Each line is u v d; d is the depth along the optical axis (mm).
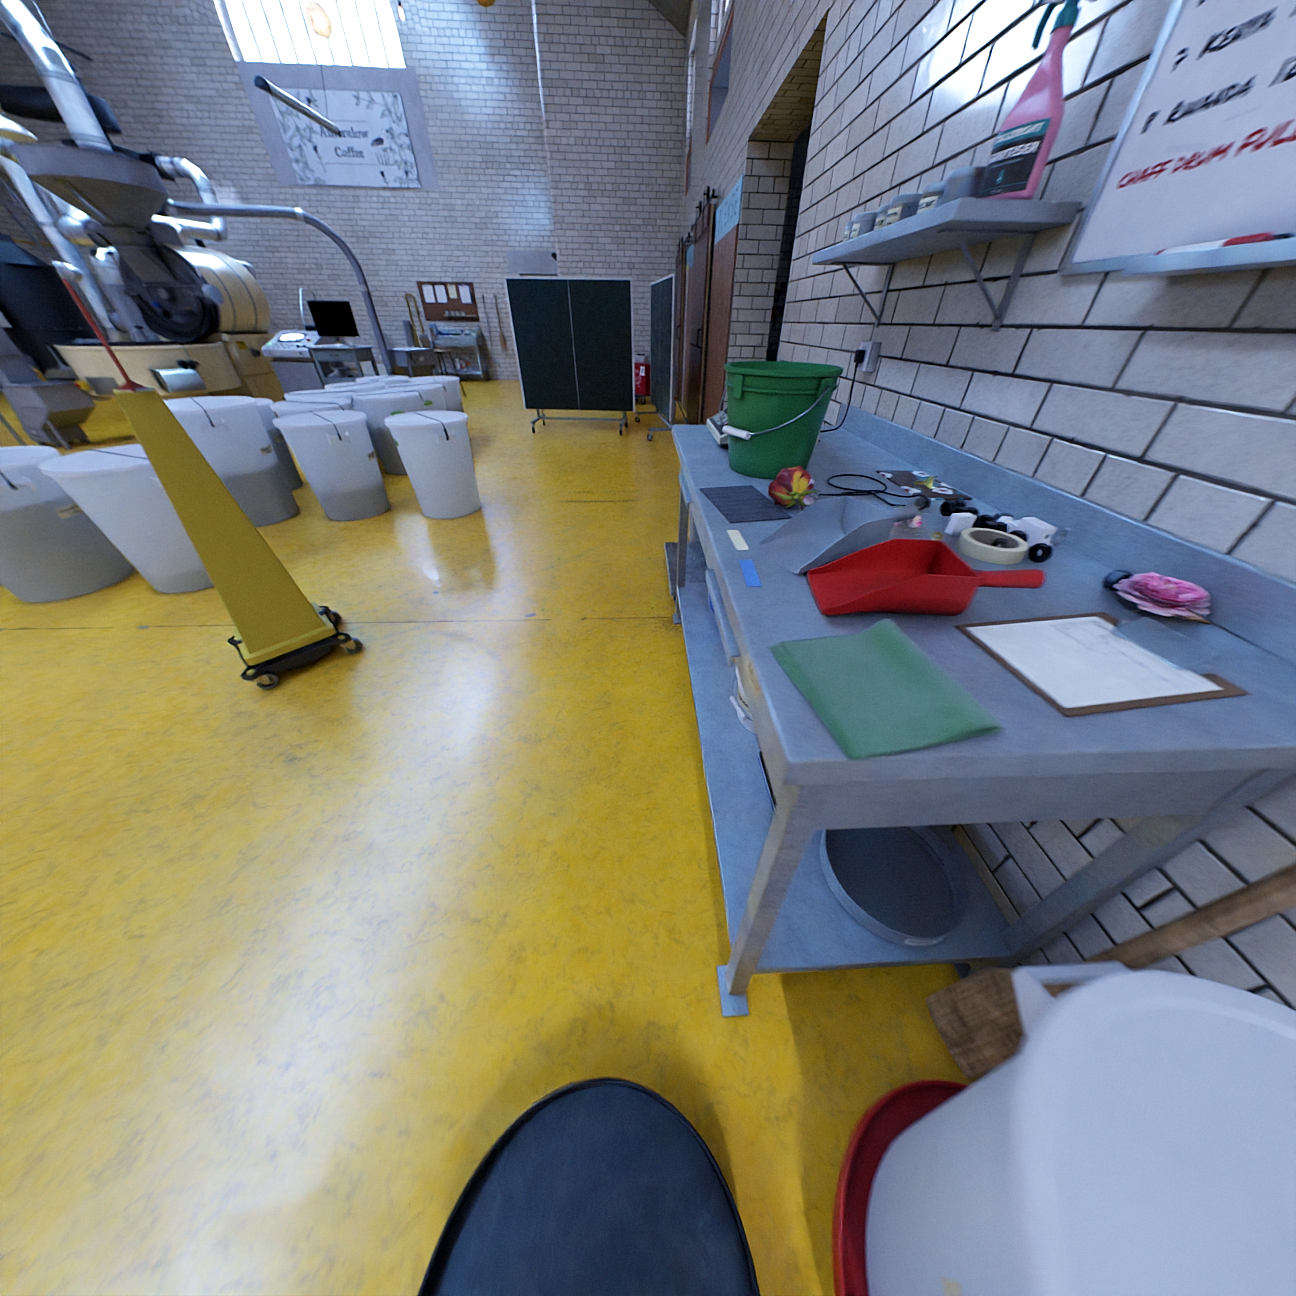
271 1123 805
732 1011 941
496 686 1767
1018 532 776
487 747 1516
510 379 10532
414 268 9238
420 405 4059
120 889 1128
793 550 768
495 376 10480
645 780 1415
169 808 1313
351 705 1670
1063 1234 307
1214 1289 294
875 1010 949
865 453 1354
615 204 7662
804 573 701
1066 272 804
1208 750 422
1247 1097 368
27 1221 715
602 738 1555
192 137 8005
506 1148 709
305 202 8574
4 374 4370
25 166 4098
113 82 7587
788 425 1020
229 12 7334
